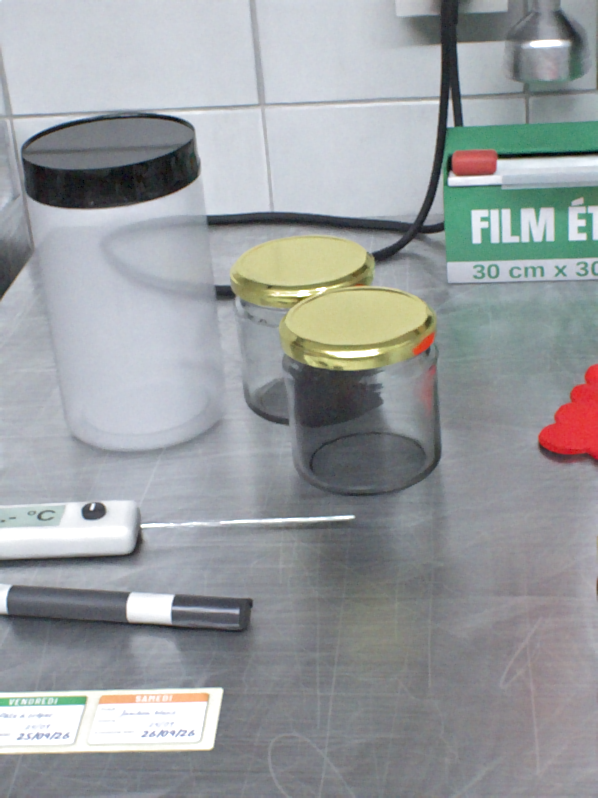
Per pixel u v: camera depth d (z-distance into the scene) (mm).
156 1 1196
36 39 1221
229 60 1211
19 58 1230
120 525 821
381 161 1234
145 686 728
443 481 869
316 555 813
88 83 1233
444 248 1166
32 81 1238
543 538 810
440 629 748
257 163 1247
